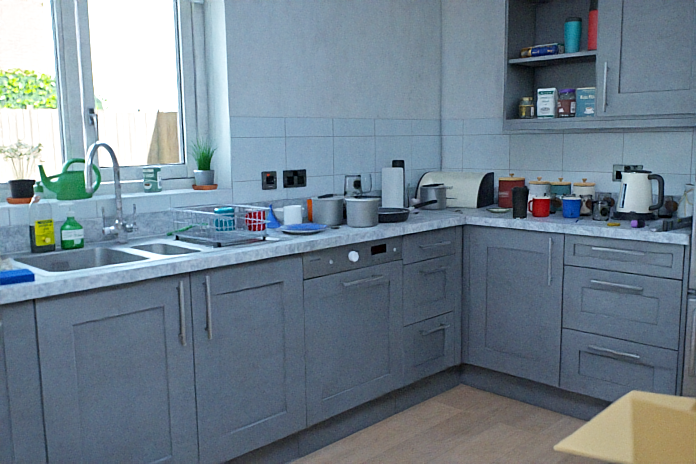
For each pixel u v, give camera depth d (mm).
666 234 2607
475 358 3347
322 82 3335
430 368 3212
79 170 2582
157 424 2173
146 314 2108
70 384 1946
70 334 1932
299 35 3202
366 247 2803
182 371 2214
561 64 3439
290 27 3158
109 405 2047
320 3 3278
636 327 2751
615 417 1398
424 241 3085
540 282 3048
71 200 2507
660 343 2689
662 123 2854
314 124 3313
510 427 2977
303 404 2625
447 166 4051
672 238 2593
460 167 3985
